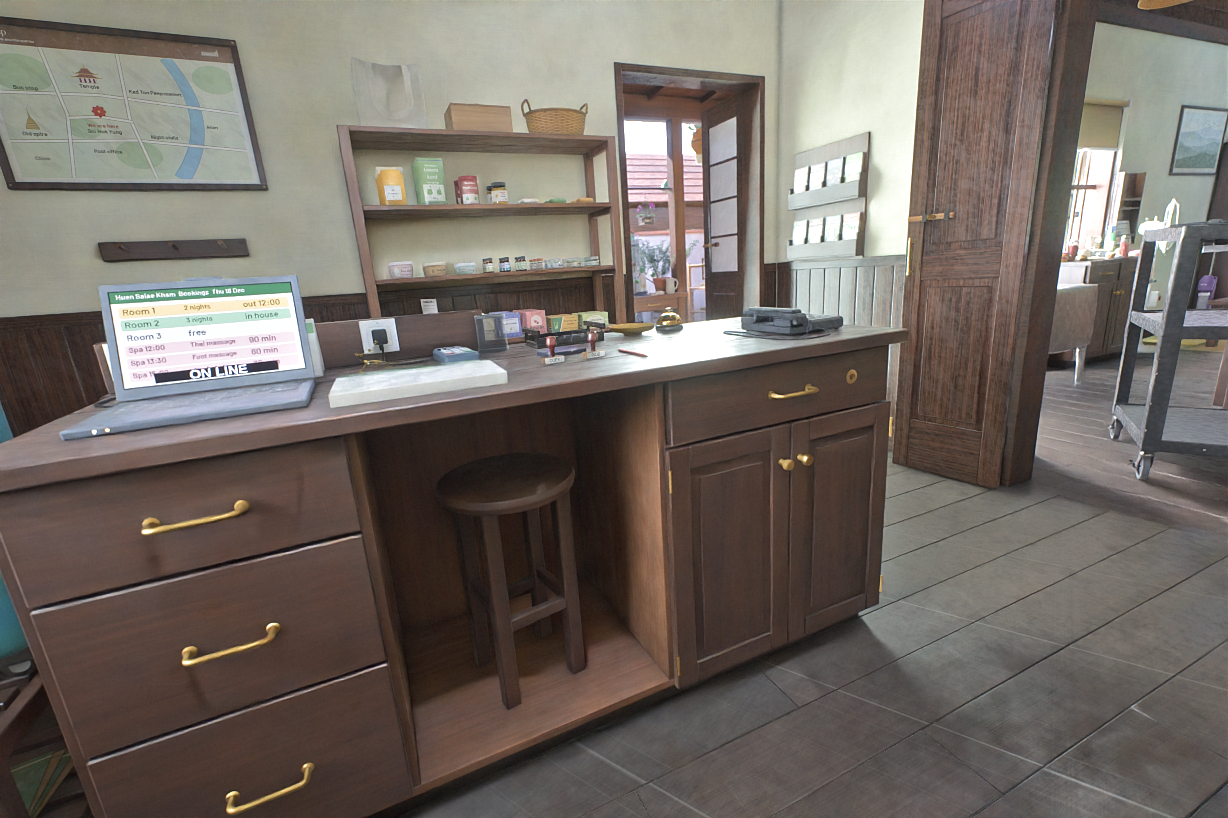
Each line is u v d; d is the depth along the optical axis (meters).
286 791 0.903
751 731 1.247
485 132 2.285
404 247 2.547
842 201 2.920
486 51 2.529
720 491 1.218
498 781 1.166
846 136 2.857
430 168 2.257
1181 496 2.212
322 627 0.910
